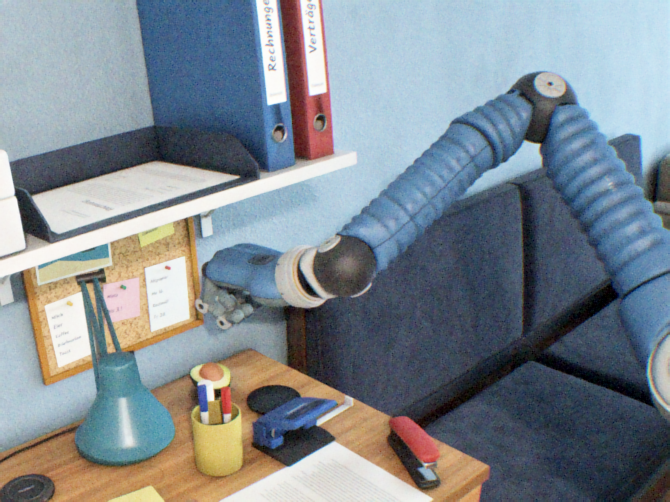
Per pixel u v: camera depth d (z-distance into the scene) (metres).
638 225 0.788
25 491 1.197
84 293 1.136
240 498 1.092
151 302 1.390
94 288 1.187
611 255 0.817
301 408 1.155
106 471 1.226
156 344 1.436
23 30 1.144
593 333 1.834
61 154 1.150
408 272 1.534
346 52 1.443
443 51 1.574
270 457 1.172
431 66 1.568
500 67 1.686
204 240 1.415
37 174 1.142
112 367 0.919
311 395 1.317
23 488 1.205
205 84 1.104
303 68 1.019
